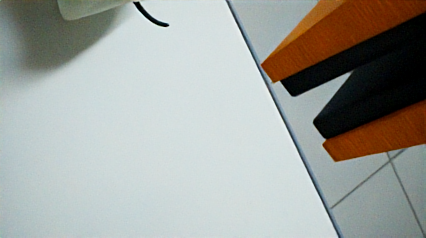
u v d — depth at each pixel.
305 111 1.585
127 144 0.380
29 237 0.359
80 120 0.371
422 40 0.090
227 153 0.403
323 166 1.600
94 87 0.374
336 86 1.618
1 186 0.354
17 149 0.358
